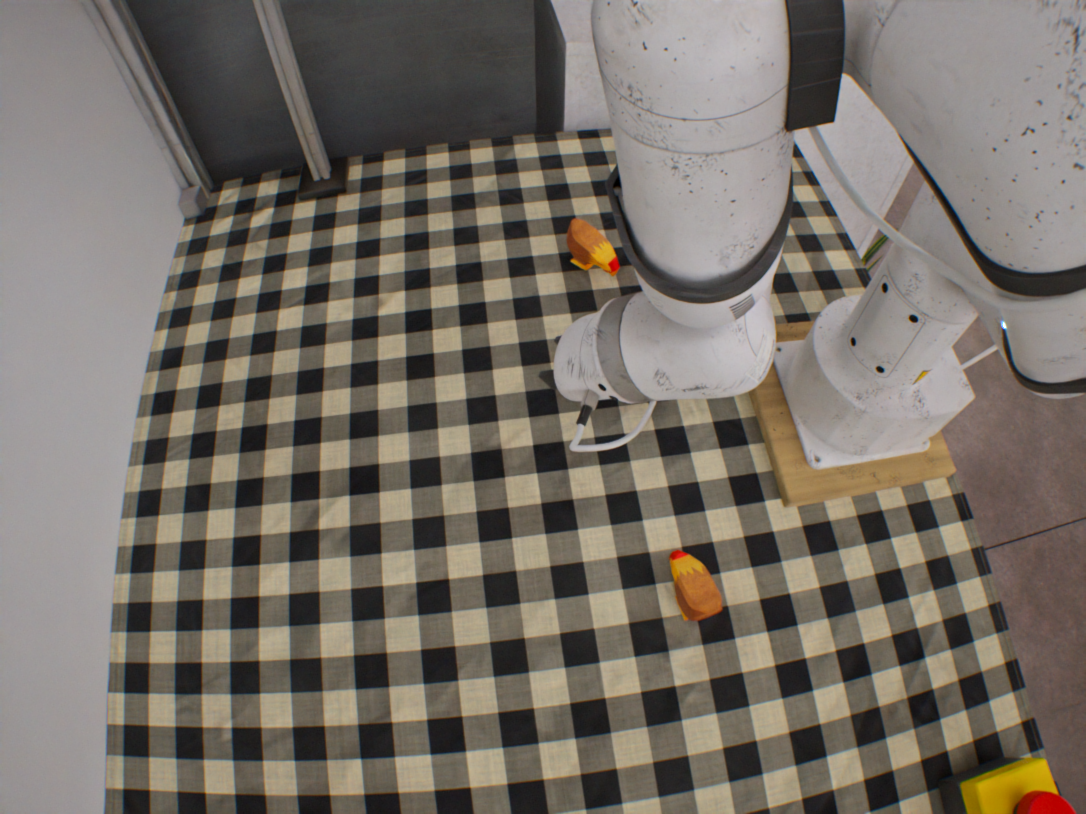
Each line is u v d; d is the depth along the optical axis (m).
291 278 0.640
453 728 0.435
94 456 0.480
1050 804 0.321
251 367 0.586
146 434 0.552
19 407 0.383
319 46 0.649
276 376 0.581
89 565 0.448
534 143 0.738
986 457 1.441
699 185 0.233
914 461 0.515
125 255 0.554
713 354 0.361
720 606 0.433
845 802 0.398
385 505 0.519
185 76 0.635
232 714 0.433
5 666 0.328
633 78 0.200
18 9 0.382
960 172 0.157
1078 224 0.137
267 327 0.609
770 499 0.518
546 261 0.644
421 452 0.542
